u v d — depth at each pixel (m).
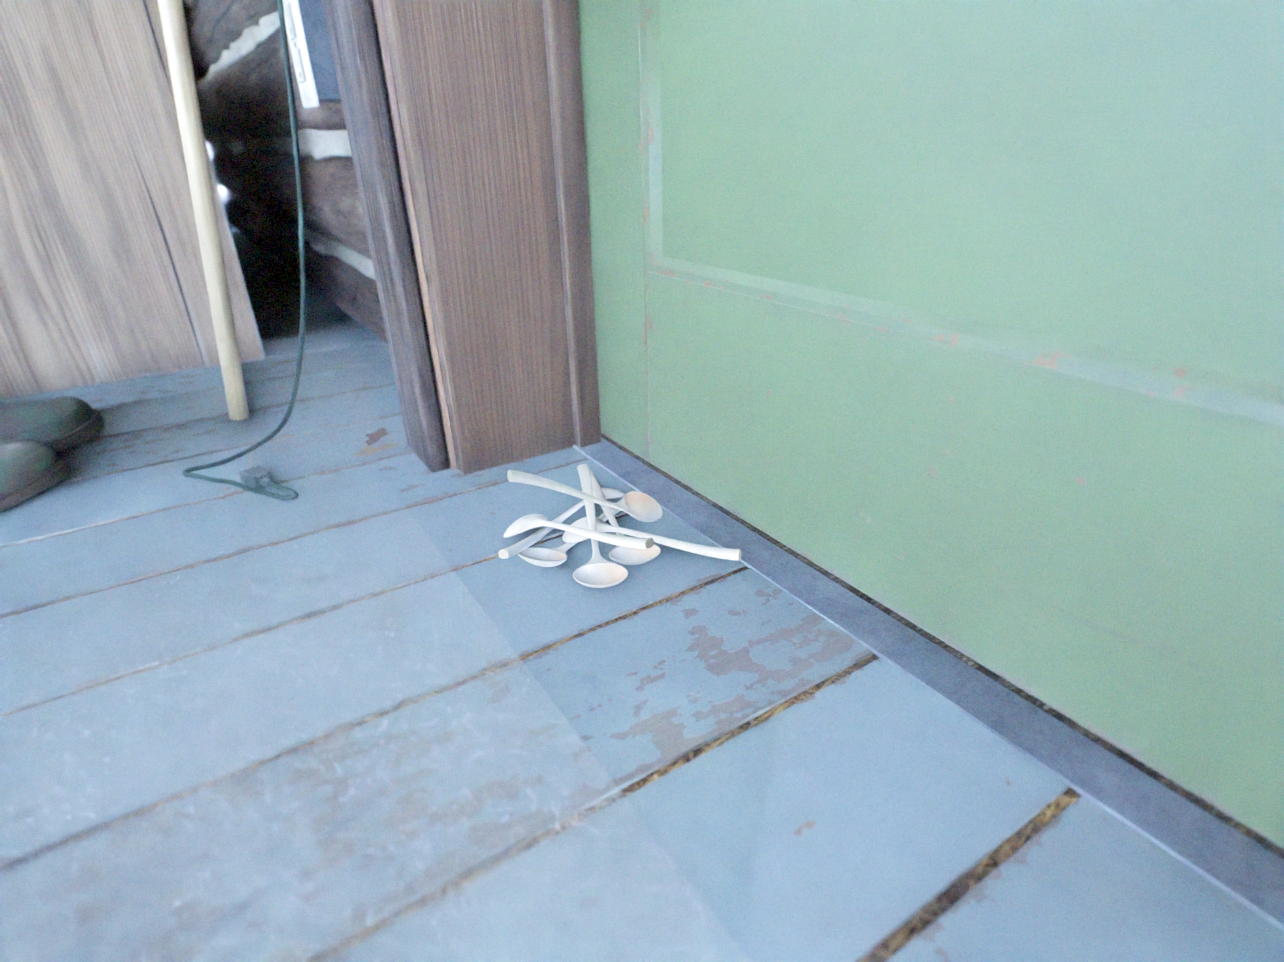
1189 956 0.311
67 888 0.350
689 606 0.549
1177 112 0.311
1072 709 0.418
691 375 0.654
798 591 0.561
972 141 0.389
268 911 0.337
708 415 0.649
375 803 0.391
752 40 0.501
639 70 0.598
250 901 0.342
